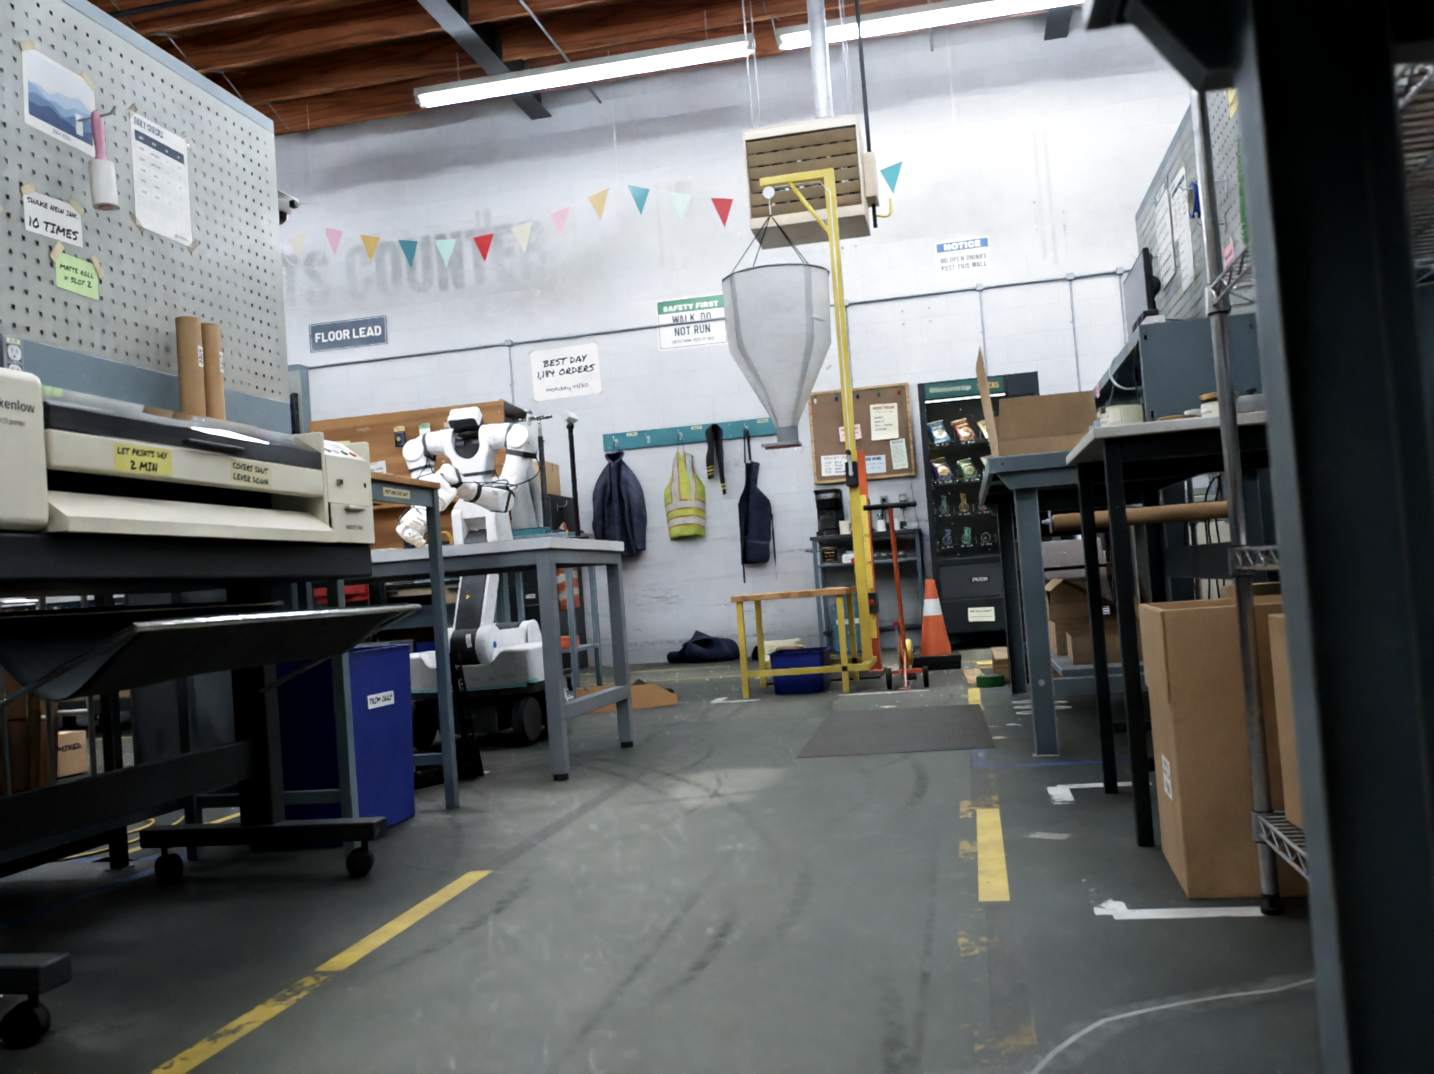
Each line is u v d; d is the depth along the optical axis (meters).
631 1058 1.437
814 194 6.928
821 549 9.144
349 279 10.010
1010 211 8.978
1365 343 0.626
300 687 2.910
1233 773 1.908
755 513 9.219
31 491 1.691
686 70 9.484
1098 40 8.878
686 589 9.399
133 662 1.787
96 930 2.244
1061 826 2.520
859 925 1.916
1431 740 0.608
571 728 5.131
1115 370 3.924
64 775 4.678
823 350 6.068
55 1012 1.771
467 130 9.833
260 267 3.393
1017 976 1.620
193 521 2.021
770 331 5.927
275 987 1.817
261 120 3.456
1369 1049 0.618
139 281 2.872
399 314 9.916
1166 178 4.393
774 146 6.973
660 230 9.499
